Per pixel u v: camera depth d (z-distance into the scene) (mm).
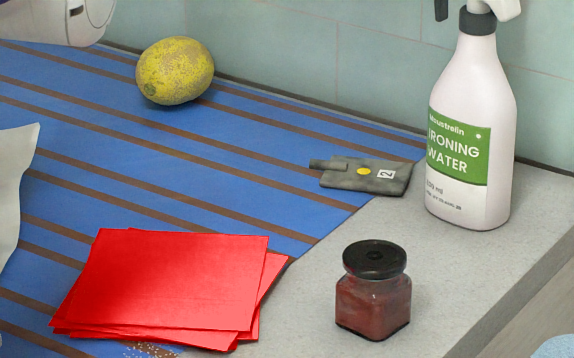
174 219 1616
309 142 1758
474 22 1519
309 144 1754
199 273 1506
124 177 1690
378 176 1676
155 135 1771
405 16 1736
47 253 1561
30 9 1191
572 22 1631
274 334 1446
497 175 1572
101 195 1657
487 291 1507
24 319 1464
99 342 1433
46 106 1831
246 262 1524
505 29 1676
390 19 1748
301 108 1828
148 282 1493
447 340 1439
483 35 1525
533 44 1666
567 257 1621
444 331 1451
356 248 1439
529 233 1597
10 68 1917
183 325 1433
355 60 1795
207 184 1677
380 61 1777
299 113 1817
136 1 1933
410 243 1580
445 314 1474
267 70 1868
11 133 1665
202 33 1898
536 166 1732
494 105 1540
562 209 1637
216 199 1651
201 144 1753
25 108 1827
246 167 1709
